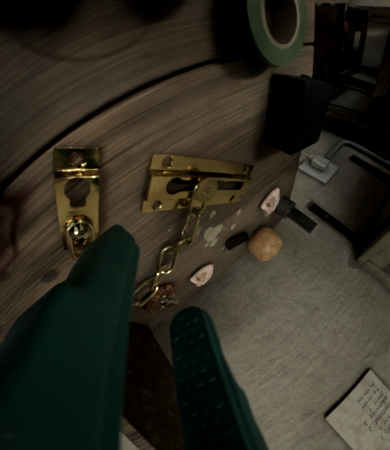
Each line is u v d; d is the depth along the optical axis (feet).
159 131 0.290
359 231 0.933
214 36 0.219
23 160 0.184
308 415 0.485
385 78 0.778
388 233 0.560
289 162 0.657
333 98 2.022
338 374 0.555
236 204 0.597
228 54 0.256
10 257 0.238
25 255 0.258
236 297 0.955
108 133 0.242
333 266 0.881
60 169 0.220
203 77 0.265
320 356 0.644
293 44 0.235
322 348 0.663
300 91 0.301
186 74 0.248
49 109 0.170
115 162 0.278
